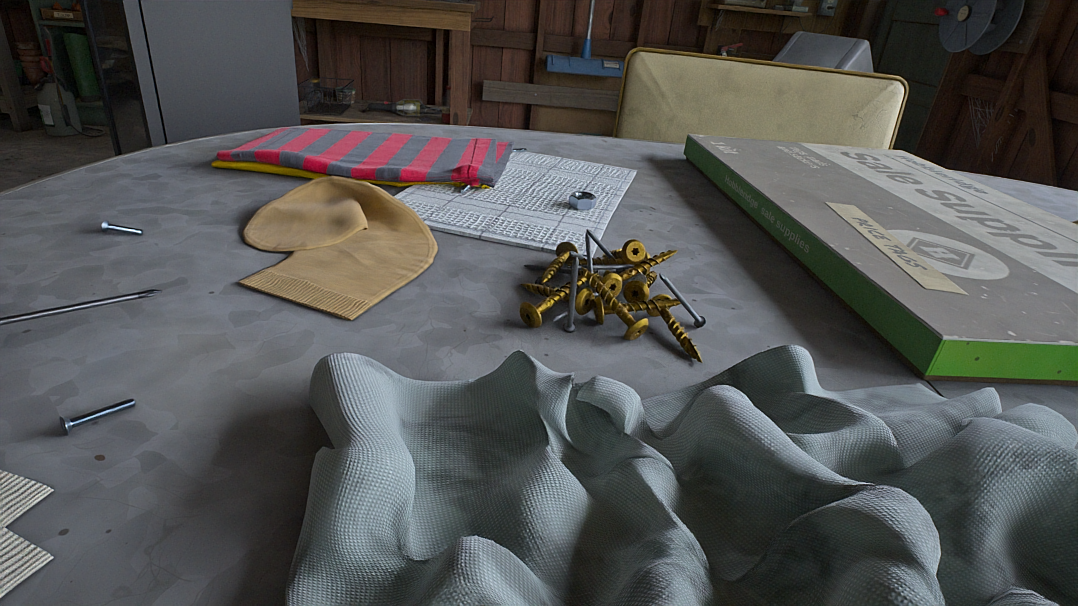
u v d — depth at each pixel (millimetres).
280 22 2150
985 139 2433
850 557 167
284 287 339
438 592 153
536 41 3567
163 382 259
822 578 173
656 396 277
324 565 175
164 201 447
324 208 427
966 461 195
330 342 297
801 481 189
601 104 3682
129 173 497
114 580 176
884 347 338
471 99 3768
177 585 176
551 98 3662
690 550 171
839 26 3482
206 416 242
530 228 450
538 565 179
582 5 3517
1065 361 304
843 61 2321
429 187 517
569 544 188
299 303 328
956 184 576
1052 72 2238
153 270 349
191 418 240
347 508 173
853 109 804
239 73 2111
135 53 1858
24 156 2813
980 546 185
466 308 339
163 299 321
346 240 404
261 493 209
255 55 2129
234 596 174
